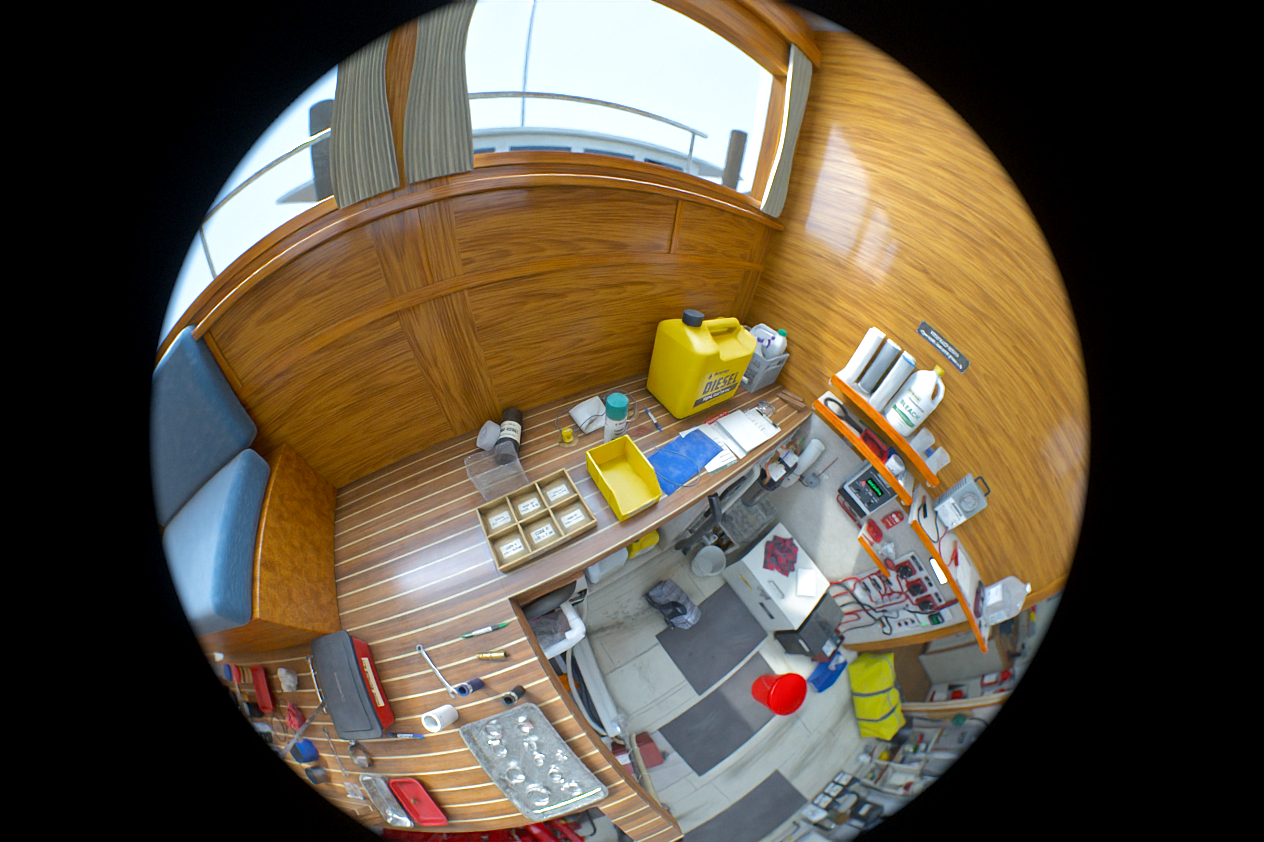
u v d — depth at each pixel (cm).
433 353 58.8
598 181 43.9
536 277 60.7
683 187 56.5
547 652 56.7
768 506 144.7
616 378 108.8
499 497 66.2
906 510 72.2
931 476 49.0
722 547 159.6
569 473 78.1
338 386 44.6
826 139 37.1
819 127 34.8
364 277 33.9
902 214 34.4
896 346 58.5
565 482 75.2
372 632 36.7
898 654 89.0
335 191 15.0
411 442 72.6
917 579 63.2
